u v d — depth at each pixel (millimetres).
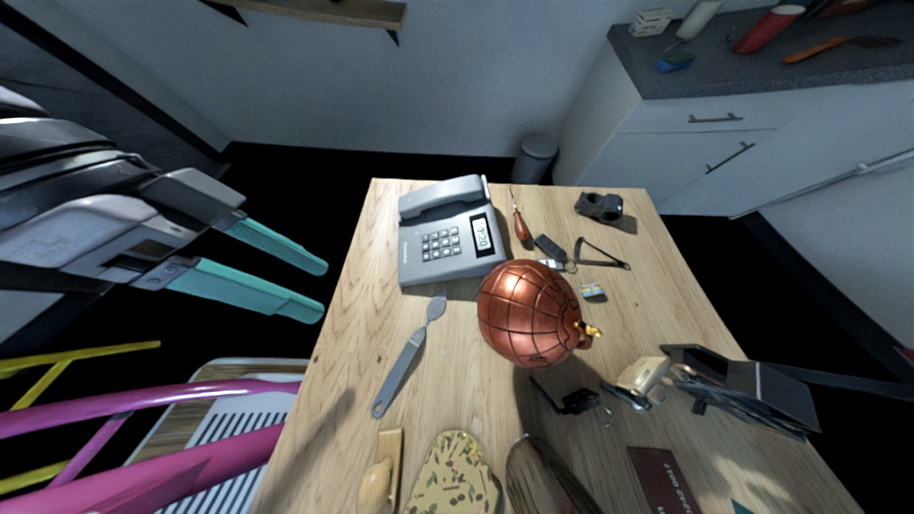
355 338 369
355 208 1637
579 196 532
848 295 1322
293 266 1405
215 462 372
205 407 934
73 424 1091
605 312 399
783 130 1060
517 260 278
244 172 1782
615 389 302
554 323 220
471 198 423
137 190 163
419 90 1395
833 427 1134
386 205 507
